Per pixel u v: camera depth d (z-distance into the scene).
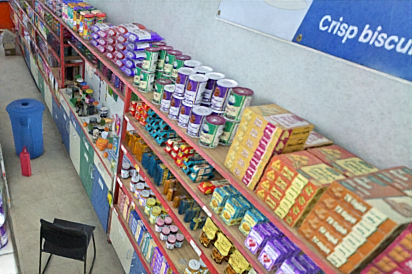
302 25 1.325
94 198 3.703
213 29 1.847
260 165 1.260
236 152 1.383
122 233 2.976
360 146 1.188
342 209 0.972
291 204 1.146
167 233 2.184
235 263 1.523
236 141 1.369
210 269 1.672
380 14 1.054
